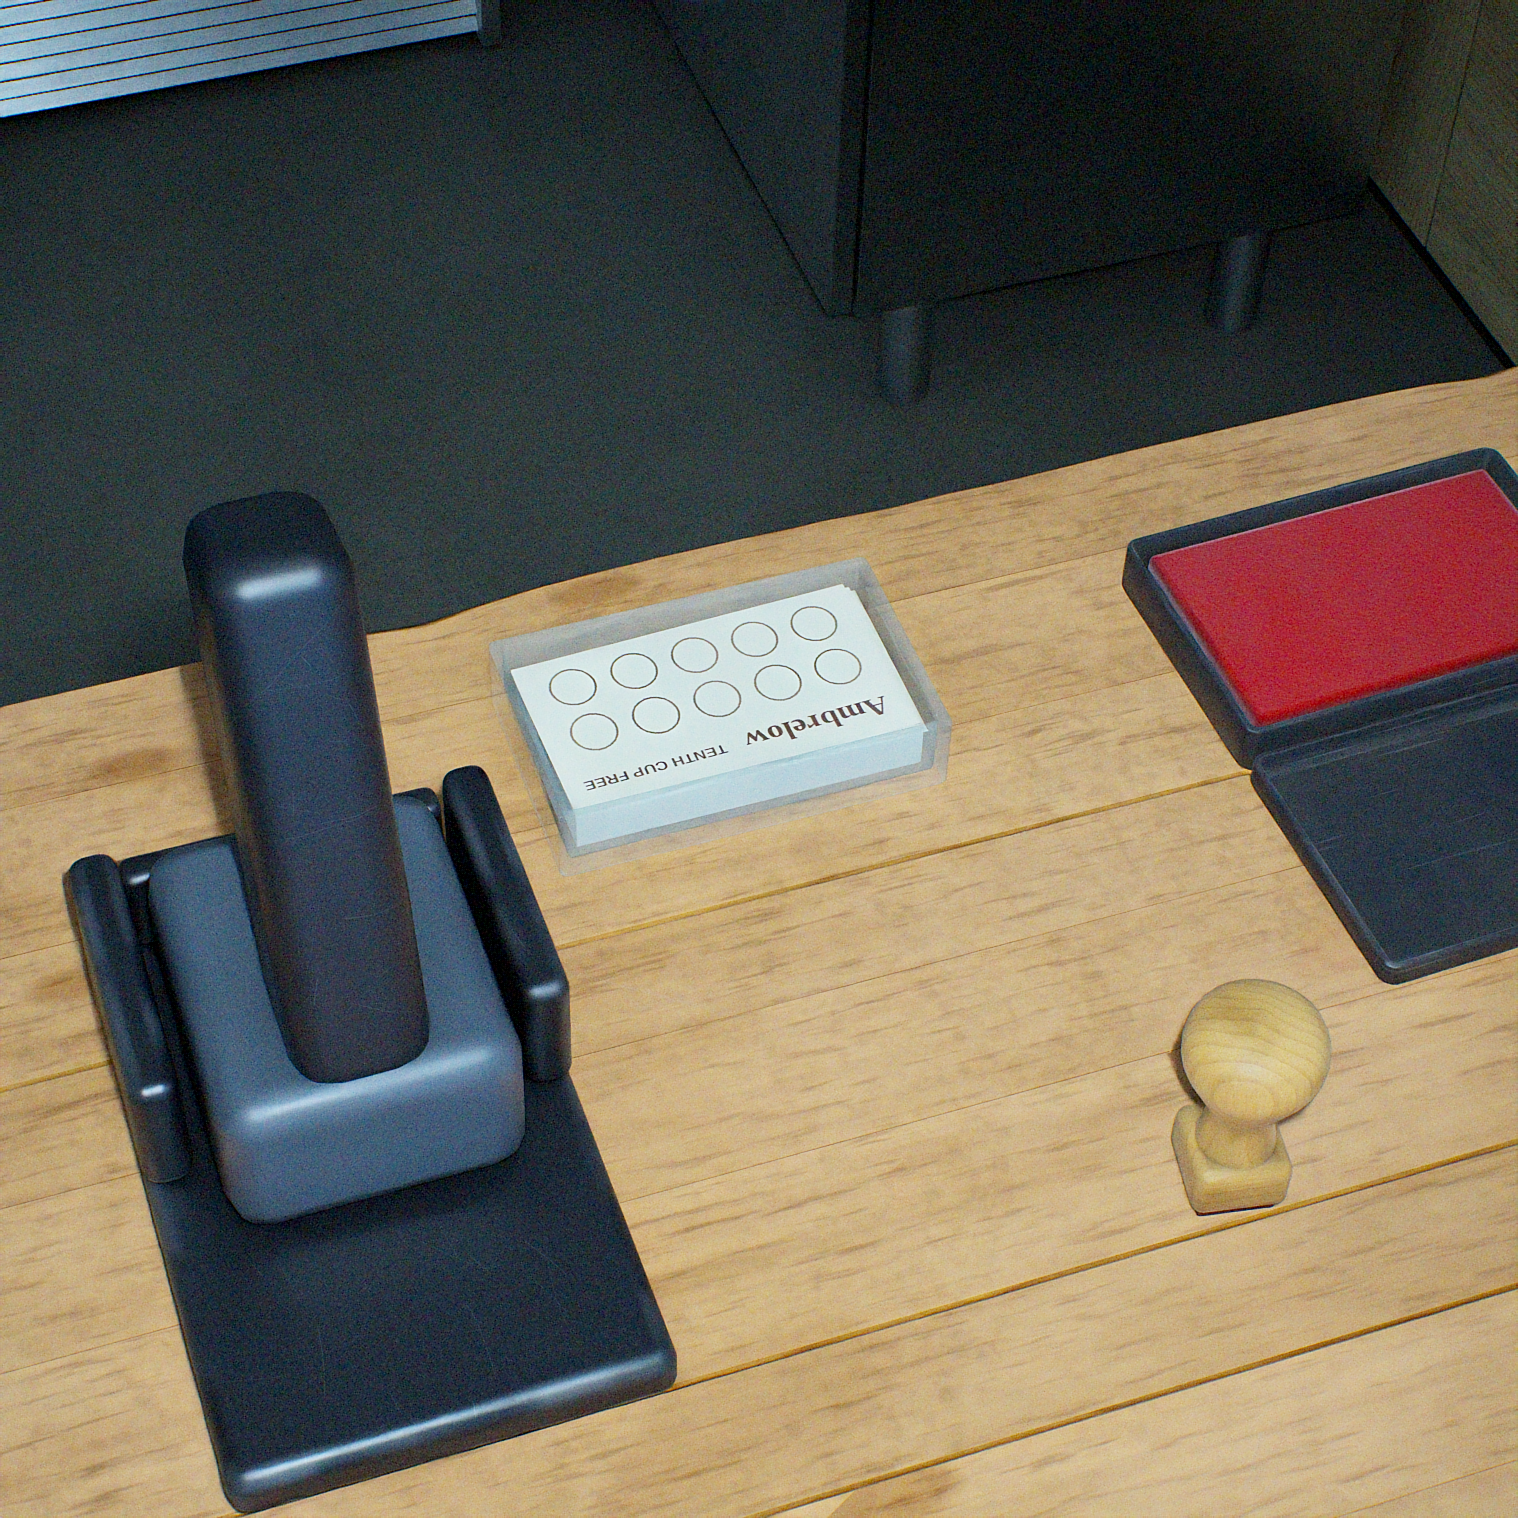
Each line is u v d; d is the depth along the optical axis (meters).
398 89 2.490
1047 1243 0.691
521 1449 0.654
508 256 2.355
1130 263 2.365
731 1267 0.685
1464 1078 0.723
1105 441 2.232
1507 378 0.886
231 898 0.676
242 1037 0.652
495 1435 0.647
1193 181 2.144
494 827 0.702
